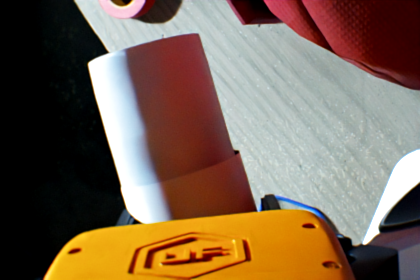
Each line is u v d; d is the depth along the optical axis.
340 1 0.088
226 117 0.531
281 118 0.514
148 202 0.252
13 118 1.464
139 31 0.548
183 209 0.249
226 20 0.517
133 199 0.258
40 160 1.568
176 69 0.257
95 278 0.157
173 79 0.255
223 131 0.272
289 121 0.512
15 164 1.464
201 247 0.176
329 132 0.501
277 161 0.521
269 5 0.101
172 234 0.191
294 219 0.201
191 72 0.262
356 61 0.104
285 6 0.098
